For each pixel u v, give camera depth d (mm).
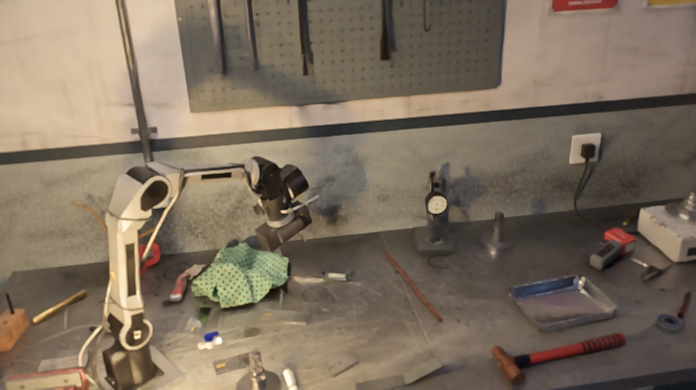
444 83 1691
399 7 1587
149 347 1298
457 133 1778
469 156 1815
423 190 1837
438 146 1786
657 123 1873
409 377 1300
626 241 1689
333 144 1730
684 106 1864
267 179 1372
